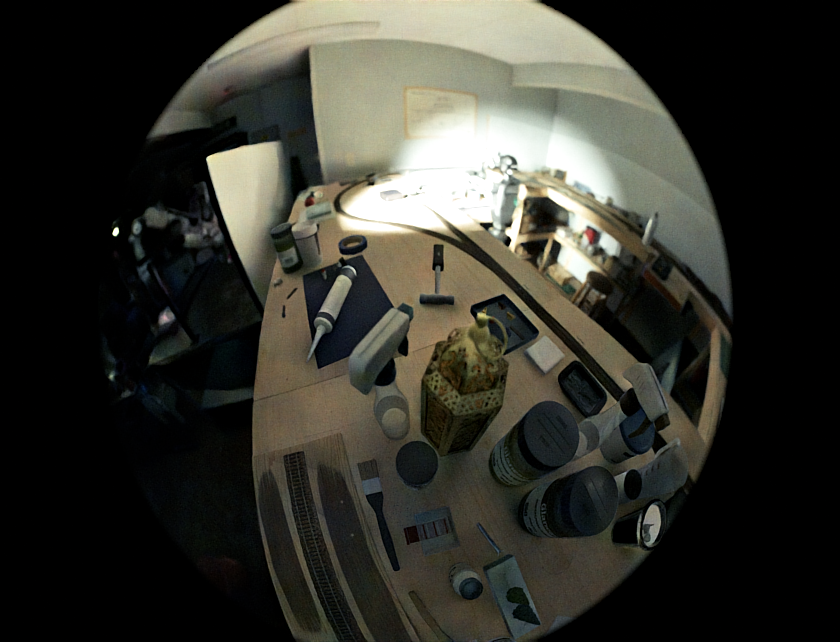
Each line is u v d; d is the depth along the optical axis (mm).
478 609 157
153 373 1471
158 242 1623
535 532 206
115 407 646
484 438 362
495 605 158
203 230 956
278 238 627
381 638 118
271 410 391
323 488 291
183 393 960
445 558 227
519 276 686
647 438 228
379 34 877
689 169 596
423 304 599
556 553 199
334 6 414
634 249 1088
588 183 1843
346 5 431
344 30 668
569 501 156
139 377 674
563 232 2050
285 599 141
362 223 987
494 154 1404
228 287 1145
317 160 2234
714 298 600
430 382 240
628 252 1654
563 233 2054
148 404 920
